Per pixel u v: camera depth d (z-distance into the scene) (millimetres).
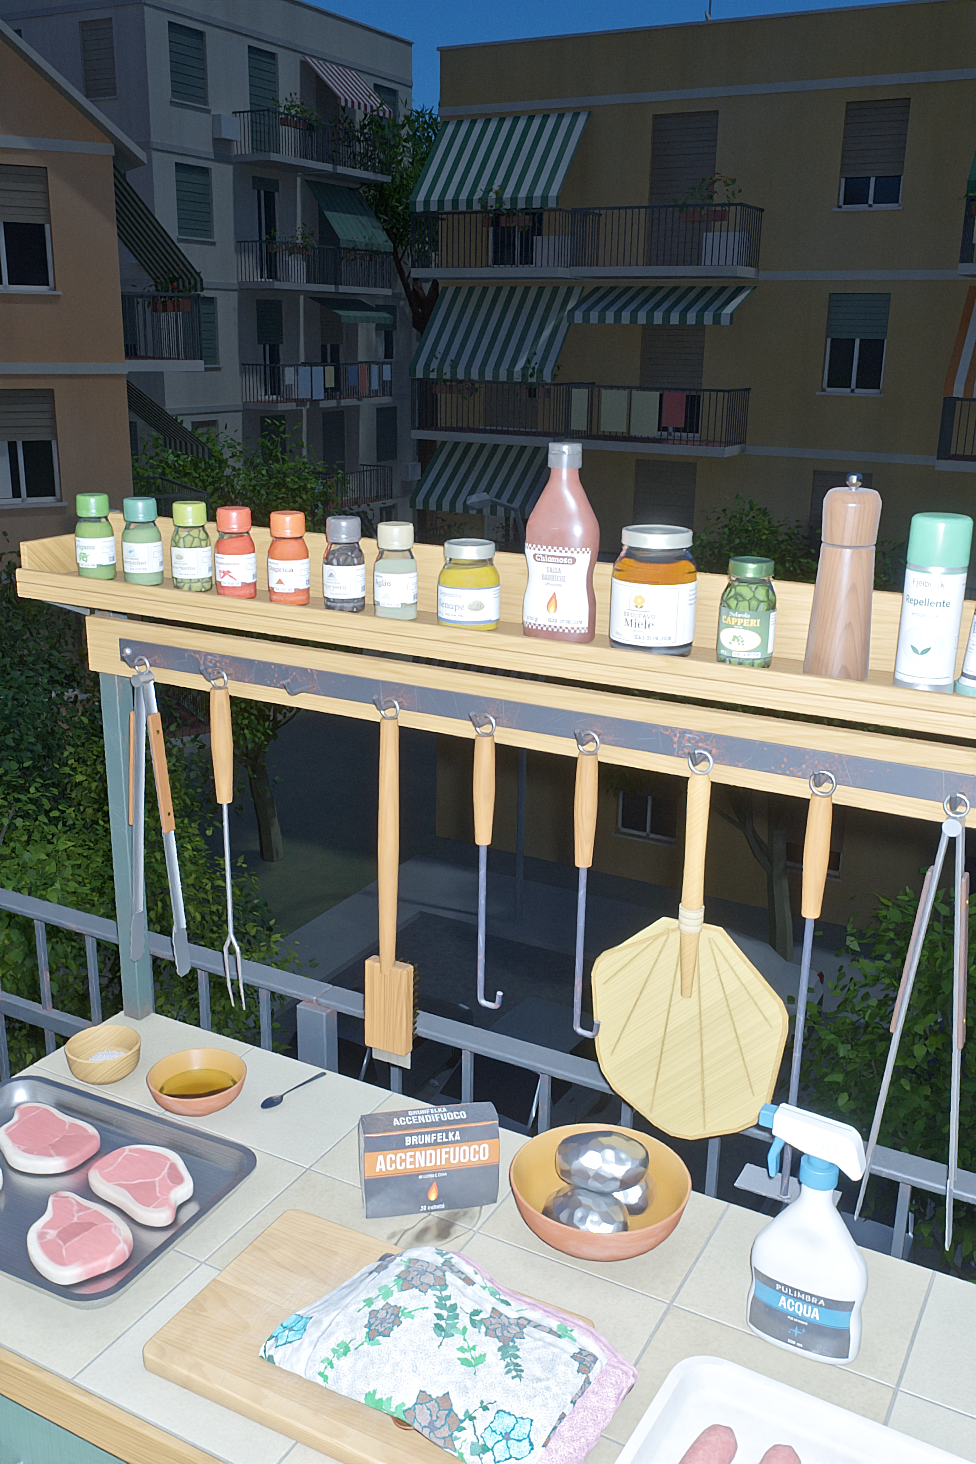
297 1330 1200
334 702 1490
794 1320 1227
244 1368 1185
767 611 1167
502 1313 1186
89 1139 1513
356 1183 1477
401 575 1337
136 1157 1481
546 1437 1073
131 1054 1656
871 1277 1342
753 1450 1128
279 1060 1722
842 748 1217
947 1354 1242
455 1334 1151
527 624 1284
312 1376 1159
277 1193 1458
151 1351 1203
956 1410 1179
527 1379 1114
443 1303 1176
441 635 1275
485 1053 1645
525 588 1353
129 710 1700
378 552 1429
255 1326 1235
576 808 1326
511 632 1321
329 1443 1111
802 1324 1223
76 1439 1246
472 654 1263
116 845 1747
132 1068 1667
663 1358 1232
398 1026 1505
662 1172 1425
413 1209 1423
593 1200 1344
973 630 1105
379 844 1455
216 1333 1226
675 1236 1398
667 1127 1383
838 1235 1200
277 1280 1296
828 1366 1225
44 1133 1522
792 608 1223
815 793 1209
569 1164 1352
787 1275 1218
